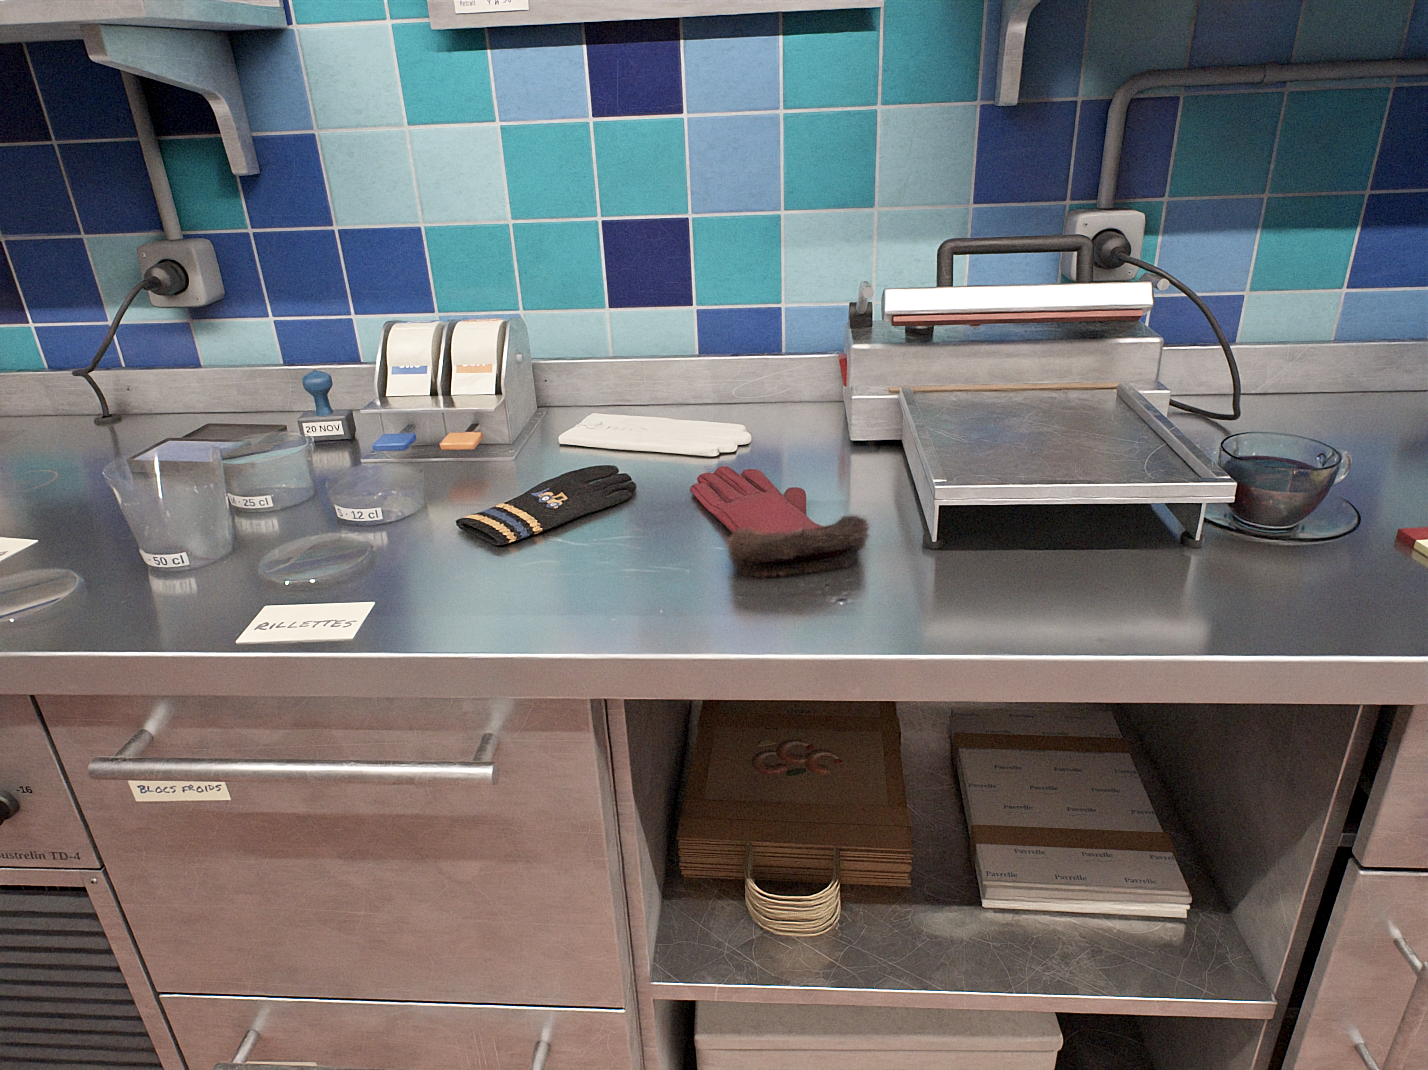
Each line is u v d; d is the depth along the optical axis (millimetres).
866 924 973
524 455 1081
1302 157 1067
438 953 880
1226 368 1154
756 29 1051
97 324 1252
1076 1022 1237
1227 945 932
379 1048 945
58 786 824
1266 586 752
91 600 813
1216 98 1048
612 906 840
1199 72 1021
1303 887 830
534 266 1180
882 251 1143
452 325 1122
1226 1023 980
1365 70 1008
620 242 1160
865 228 1133
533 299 1197
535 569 830
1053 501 770
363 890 852
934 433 914
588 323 1205
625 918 900
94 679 746
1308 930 847
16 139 1158
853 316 1108
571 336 1214
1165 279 981
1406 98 1036
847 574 798
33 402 1285
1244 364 1150
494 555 858
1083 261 980
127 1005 953
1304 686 673
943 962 928
